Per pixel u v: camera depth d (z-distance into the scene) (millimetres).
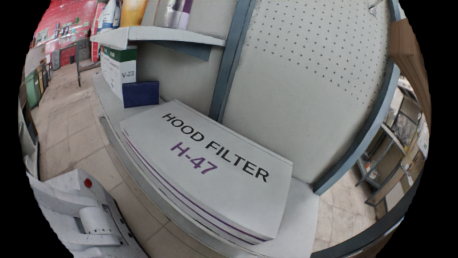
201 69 454
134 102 503
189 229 426
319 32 228
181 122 377
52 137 412
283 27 274
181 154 280
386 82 135
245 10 271
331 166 317
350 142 264
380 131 1154
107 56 519
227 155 315
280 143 395
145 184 549
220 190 228
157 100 571
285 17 258
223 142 352
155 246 363
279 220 184
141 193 612
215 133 376
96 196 271
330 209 706
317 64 265
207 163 279
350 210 639
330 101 275
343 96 249
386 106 143
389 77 119
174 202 251
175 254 362
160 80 602
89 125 831
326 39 225
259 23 301
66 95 946
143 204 557
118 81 477
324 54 244
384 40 100
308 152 352
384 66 134
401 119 558
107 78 605
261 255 166
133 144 280
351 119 249
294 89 321
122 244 198
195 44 301
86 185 249
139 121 325
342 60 220
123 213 444
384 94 144
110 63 481
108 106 453
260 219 185
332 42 219
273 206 213
